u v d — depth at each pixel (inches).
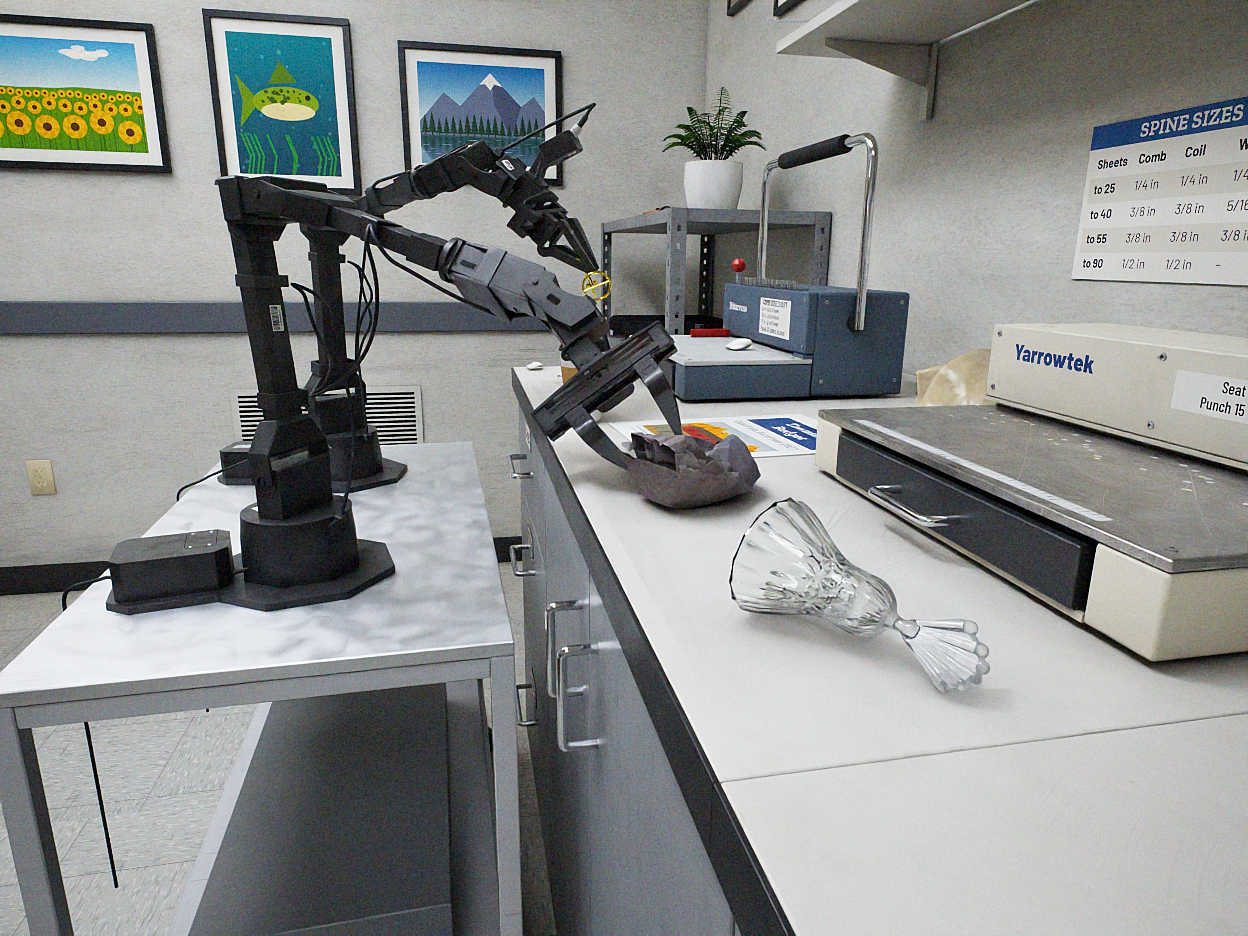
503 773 32.55
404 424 108.30
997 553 20.89
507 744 32.25
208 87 93.87
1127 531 17.55
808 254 76.94
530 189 40.54
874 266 64.85
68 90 90.68
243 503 47.86
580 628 31.62
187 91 93.53
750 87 89.96
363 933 38.41
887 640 17.86
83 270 95.91
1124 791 12.85
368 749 51.28
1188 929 10.20
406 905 39.02
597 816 29.19
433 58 97.71
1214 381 22.83
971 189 52.26
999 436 26.97
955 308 54.49
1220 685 16.13
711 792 13.05
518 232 39.00
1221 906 10.57
